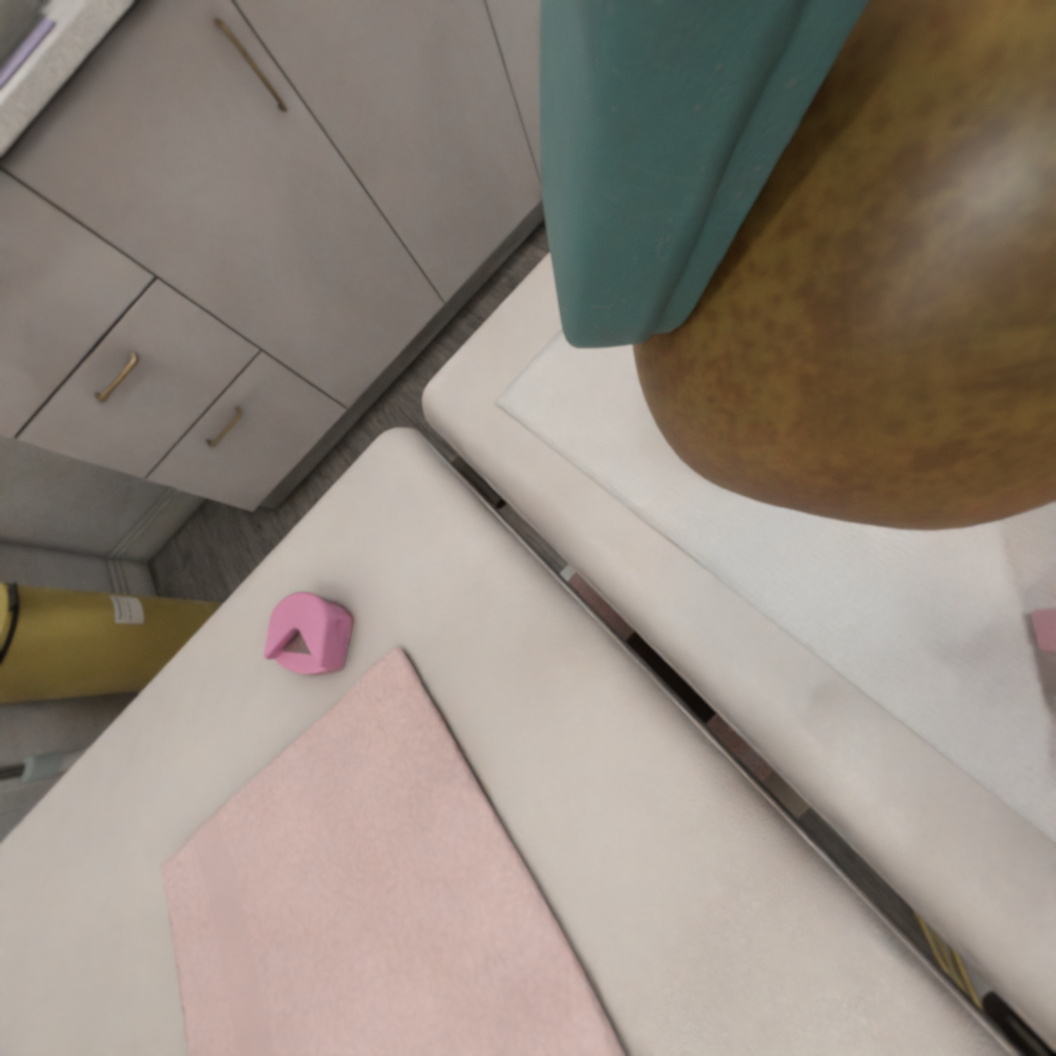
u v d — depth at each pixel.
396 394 1.411
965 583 0.184
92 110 0.667
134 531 1.532
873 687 0.184
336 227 0.985
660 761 0.205
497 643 0.254
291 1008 0.223
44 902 0.323
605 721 0.219
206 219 0.833
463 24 0.898
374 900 0.225
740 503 0.227
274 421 1.189
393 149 0.960
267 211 0.886
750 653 0.205
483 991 0.195
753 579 0.214
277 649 0.290
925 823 0.167
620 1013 0.182
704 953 0.178
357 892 0.229
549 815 0.216
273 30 0.735
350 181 0.946
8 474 1.205
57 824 0.344
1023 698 0.167
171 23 0.663
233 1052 0.227
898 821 0.170
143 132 0.714
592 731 0.220
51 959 0.304
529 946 0.194
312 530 0.339
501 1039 0.187
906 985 0.160
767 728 0.198
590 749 0.218
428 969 0.206
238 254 0.900
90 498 1.378
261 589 0.340
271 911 0.244
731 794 0.196
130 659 1.043
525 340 0.318
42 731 1.017
